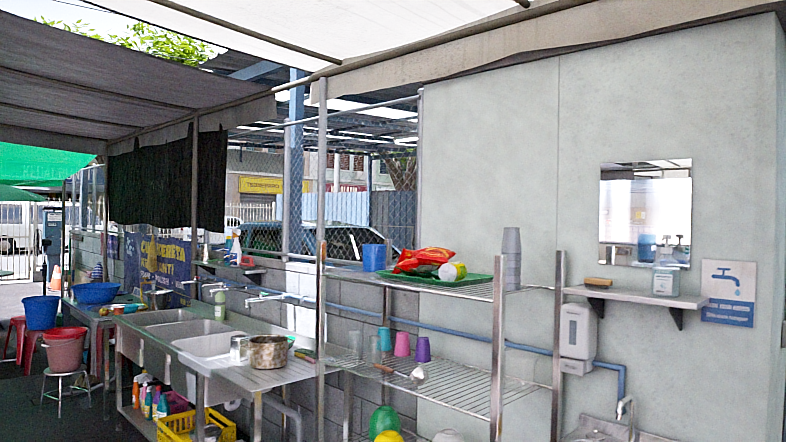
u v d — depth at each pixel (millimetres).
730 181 1495
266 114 3290
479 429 2140
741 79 1474
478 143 2166
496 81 2104
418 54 2337
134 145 5193
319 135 2821
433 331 2332
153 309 4030
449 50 2216
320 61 2765
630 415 1643
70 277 7152
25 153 5626
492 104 2117
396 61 2439
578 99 1847
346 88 2719
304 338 2852
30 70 3151
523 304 2001
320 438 2194
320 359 2185
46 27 2331
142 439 3425
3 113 4508
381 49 2500
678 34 1602
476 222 2169
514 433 2018
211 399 2632
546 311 1929
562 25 1830
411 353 2431
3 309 7629
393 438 2038
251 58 4105
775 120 1413
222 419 3135
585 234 1823
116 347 3530
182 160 4301
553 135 1918
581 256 1833
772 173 1417
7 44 2624
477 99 2172
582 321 1728
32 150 5562
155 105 3969
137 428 3249
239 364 2513
